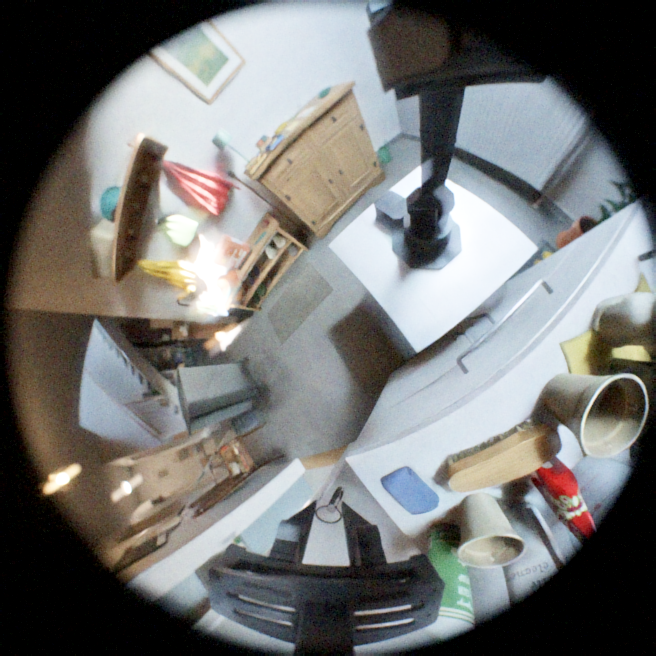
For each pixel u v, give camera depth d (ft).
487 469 0.335
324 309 4.177
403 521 0.555
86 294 1.452
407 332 1.244
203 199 2.219
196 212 2.487
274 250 4.073
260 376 5.516
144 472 5.902
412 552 0.510
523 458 0.266
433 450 0.568
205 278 4.055
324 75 1.144
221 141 1.438
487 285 0.911
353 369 3.684
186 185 1.729
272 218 3.357
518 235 0.730
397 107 2.067
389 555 0.563
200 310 4.242
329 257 4.186
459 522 0.396
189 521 1.800
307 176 2.556
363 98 1.769
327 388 4.016
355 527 0.226
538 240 1.583
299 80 1.137
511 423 0.398
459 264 1.027
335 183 2.992
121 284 2.144
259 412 5.571
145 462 6.517
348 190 3.327
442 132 0.253
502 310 1.010
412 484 0.520
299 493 3.771
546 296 0.502
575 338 0.262
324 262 4.262
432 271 1.146
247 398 5.119
